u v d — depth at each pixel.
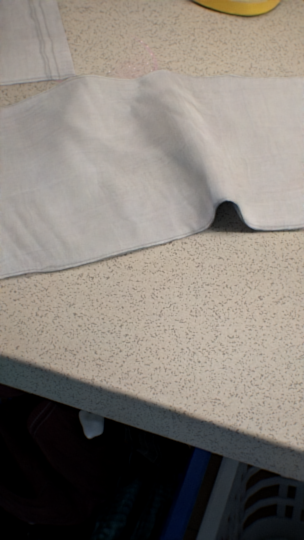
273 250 0.769
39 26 0.872
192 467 1.344
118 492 1.396
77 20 0.883
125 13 0.891
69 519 1.319
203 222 0.772
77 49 0.865
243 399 0.702
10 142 0.804
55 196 0.779
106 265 0.753
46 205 0.773
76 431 1.382
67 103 0.804
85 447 1.380
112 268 0.752
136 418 0.716
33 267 0.745
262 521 1.553
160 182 0.793
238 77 0.855
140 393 0.700
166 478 1.418
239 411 0.697
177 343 0.722
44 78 0.842
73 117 0.798
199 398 0.701
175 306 0.738
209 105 0.837
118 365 0.710
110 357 0.713
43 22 0.875
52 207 0.773
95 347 0.716
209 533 1.298
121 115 0.824
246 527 1.594
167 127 0.807
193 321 0.732
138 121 0.821
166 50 0.871
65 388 0.715
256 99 0.844
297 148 0.817
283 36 0.888
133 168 0.798
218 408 0.698
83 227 0.766
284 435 0.690
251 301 0.744
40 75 0.843
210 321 0.733
